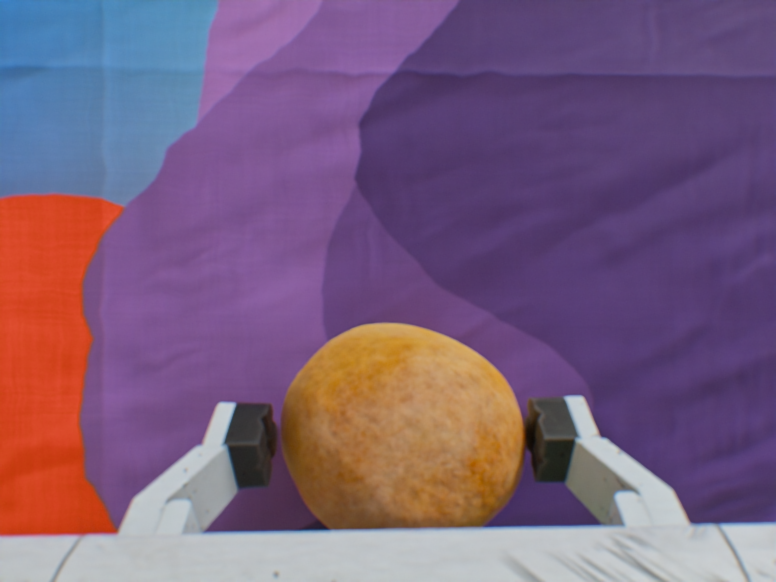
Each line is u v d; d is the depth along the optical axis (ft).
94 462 0.616
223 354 0.616
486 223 0.624
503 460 0.477
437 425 0.459
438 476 0.458
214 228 0.619
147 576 0.345
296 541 0.365
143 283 0.618
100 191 0.615
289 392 0.541
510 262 0.625
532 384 0.622
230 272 0.619
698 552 0.350
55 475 0.617
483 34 0.623
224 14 0.618
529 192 0.625
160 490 0.428
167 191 0.618
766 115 0.629
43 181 0.616
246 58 0.618
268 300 0.618
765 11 0.628
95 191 0.615
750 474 0.630
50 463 0.617
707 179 0.628
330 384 0.490
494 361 0.621
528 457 0.622
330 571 0.345
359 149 0.621
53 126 0.616
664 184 0.627
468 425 0.466
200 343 0.615
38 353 0.616
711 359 0.628
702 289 0.628
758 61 0.628
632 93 0.626
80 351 0.616
